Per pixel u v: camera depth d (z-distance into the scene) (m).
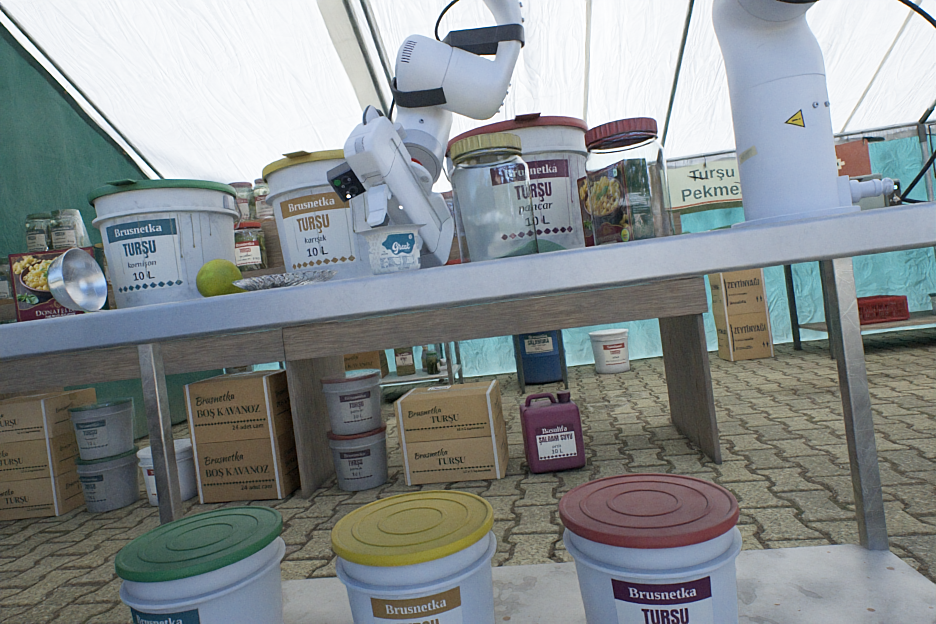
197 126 4.252
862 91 4.330
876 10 3.704
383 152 0.631
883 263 4.712
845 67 4.093
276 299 0.581
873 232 0.512
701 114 4.470
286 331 2.385
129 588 0.894
